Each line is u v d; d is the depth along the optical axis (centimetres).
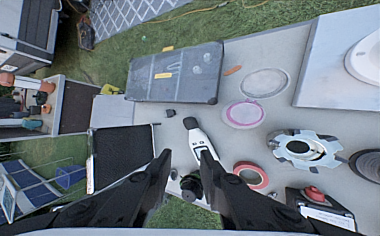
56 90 57.6
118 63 156.6
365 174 14.2
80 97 66.3
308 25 18.2
